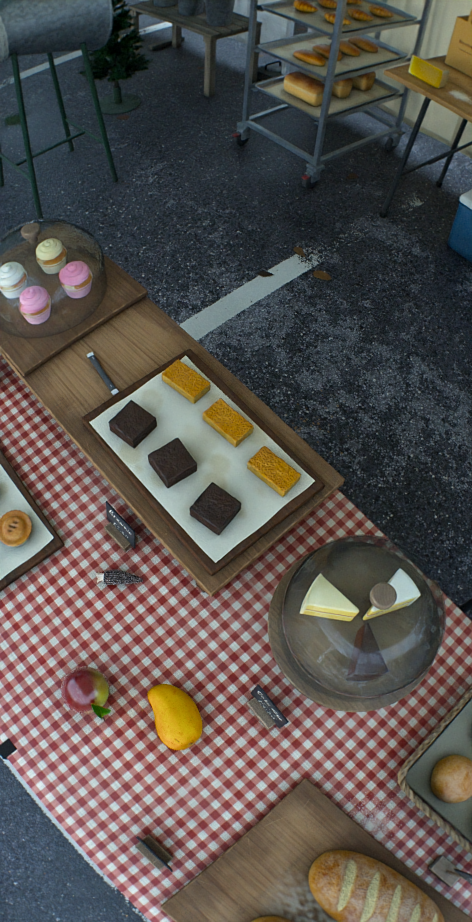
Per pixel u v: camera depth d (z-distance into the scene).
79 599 1.020
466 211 2.316
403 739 0.943
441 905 0.795
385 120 2.753
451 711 0.895
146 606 1.023
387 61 2.308
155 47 3.309
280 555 1.077
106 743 0.915
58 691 0.947
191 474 1.015
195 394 1.060
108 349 1.142
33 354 1.108
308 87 2.348
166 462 0.993
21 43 1.758
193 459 0.998
